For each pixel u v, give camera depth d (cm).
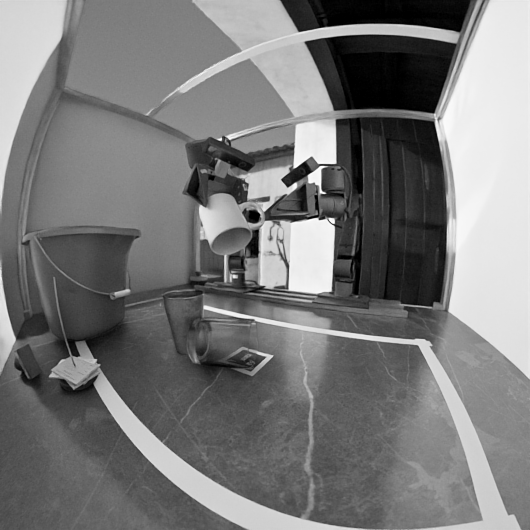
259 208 35.7
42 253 12.7
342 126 117.0
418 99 120.8
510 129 14.9
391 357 31.6
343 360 31.3
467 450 9.3
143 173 61.4
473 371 22.9
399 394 21.4
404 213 112.1
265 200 365.3
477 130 28.1
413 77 90.9
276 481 10.1
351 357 32.3
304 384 24.6
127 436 9.9
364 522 5.5
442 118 47.6
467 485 5.4
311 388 23.8
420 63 69.0
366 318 54.4
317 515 6.7
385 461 11.6
